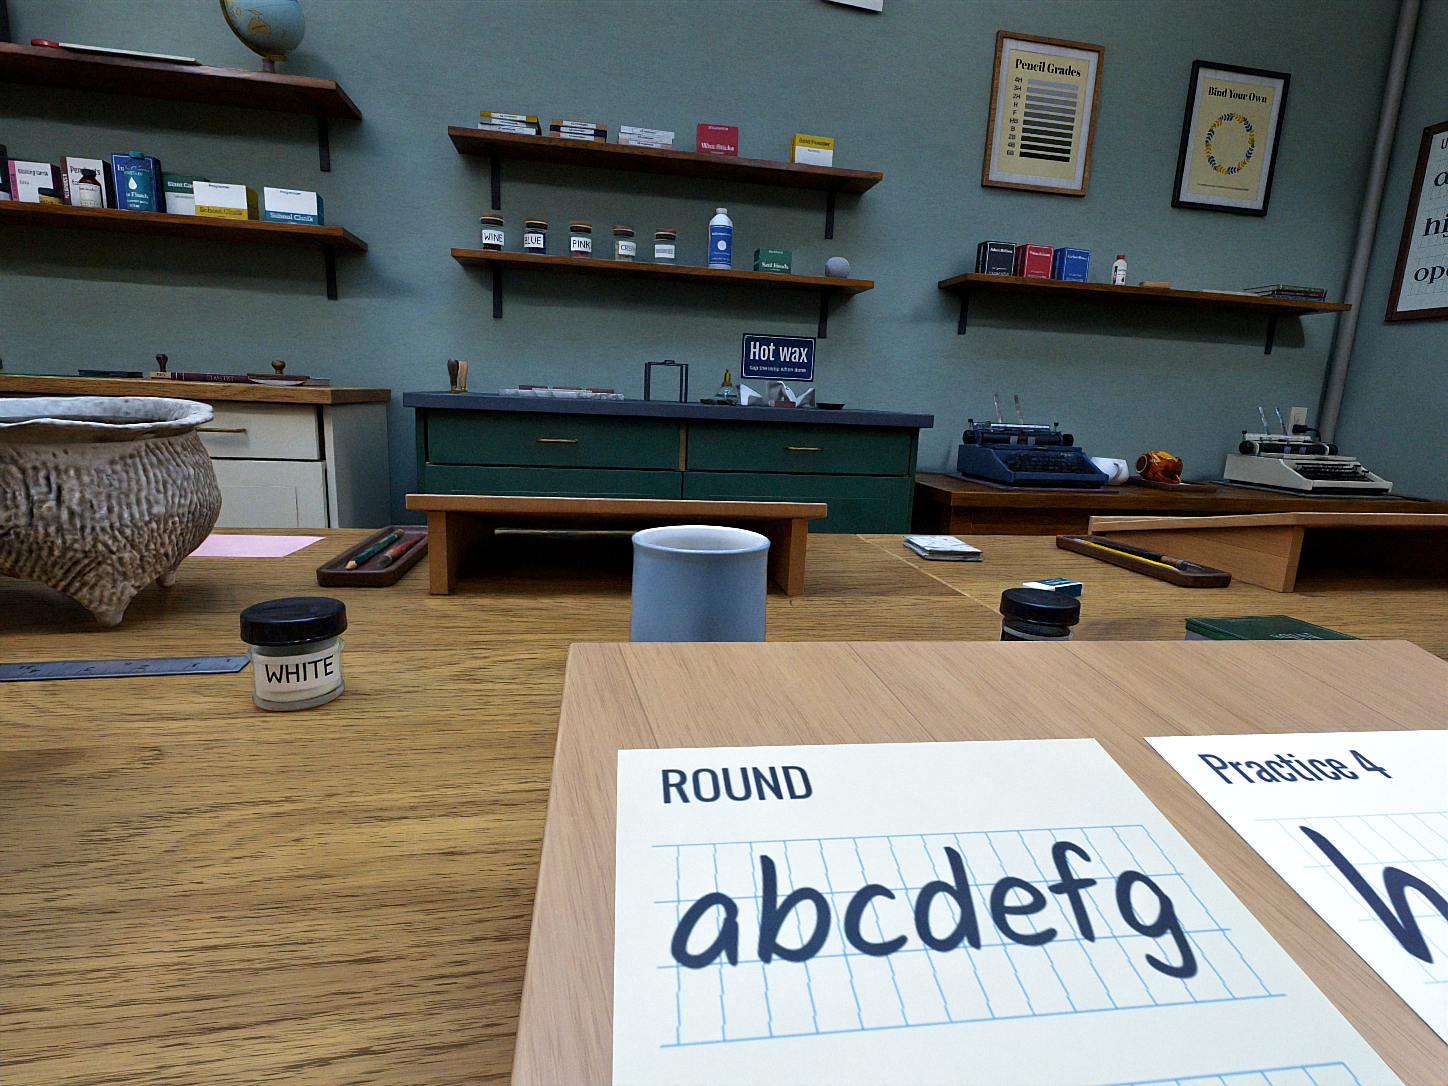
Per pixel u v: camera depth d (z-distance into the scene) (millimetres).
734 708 223
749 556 395
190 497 505
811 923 155
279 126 2017
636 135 2034
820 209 2322
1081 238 2496
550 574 671
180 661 426
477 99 2091
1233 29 2451
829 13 2215
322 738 347
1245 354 2697
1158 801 199
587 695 224
